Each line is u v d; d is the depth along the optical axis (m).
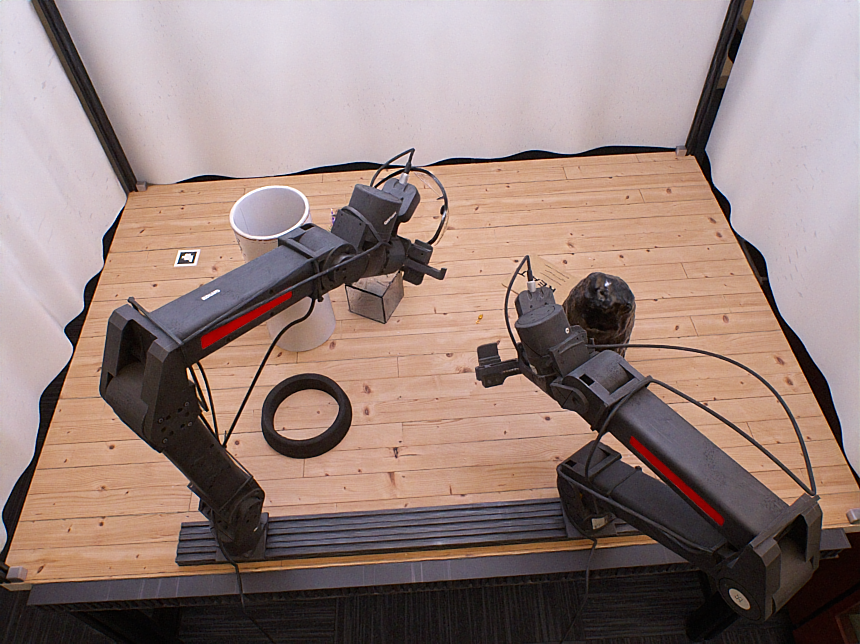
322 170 1.645
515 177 1.460
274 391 1.089
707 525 0.696
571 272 1.275
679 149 1.475
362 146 1.481
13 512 1.813
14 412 1.032
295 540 0.941
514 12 1.243
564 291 1.240
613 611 1.598
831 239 1.028
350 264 0.768
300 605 1.634
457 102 1.400
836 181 1.015
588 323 1.004
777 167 1.174
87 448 1.069
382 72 1.322
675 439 0.665
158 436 0.628
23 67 1.109
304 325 1.128
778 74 1.157
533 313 0.805
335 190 1.454
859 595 1.209
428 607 1.621
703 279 1.252
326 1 1.220
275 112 1.373
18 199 1.089
